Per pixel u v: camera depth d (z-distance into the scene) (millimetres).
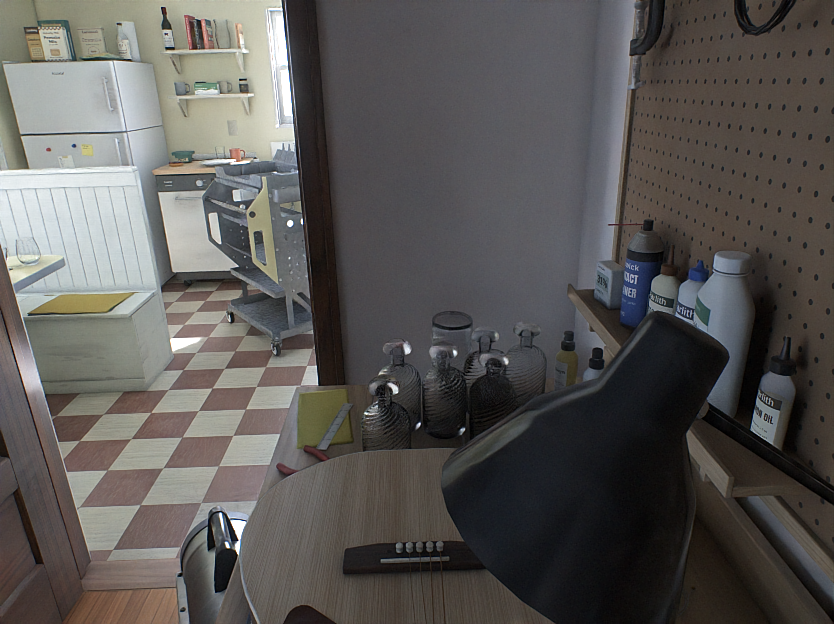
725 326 633
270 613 576
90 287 3262
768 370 656
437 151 1409
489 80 1356
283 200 3143
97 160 4156
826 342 564
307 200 1429
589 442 291
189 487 2341
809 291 585
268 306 3886
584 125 1396
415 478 766
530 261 1513
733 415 671
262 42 4612
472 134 1397
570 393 321
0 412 1513
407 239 1484
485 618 564
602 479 282
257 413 2857
